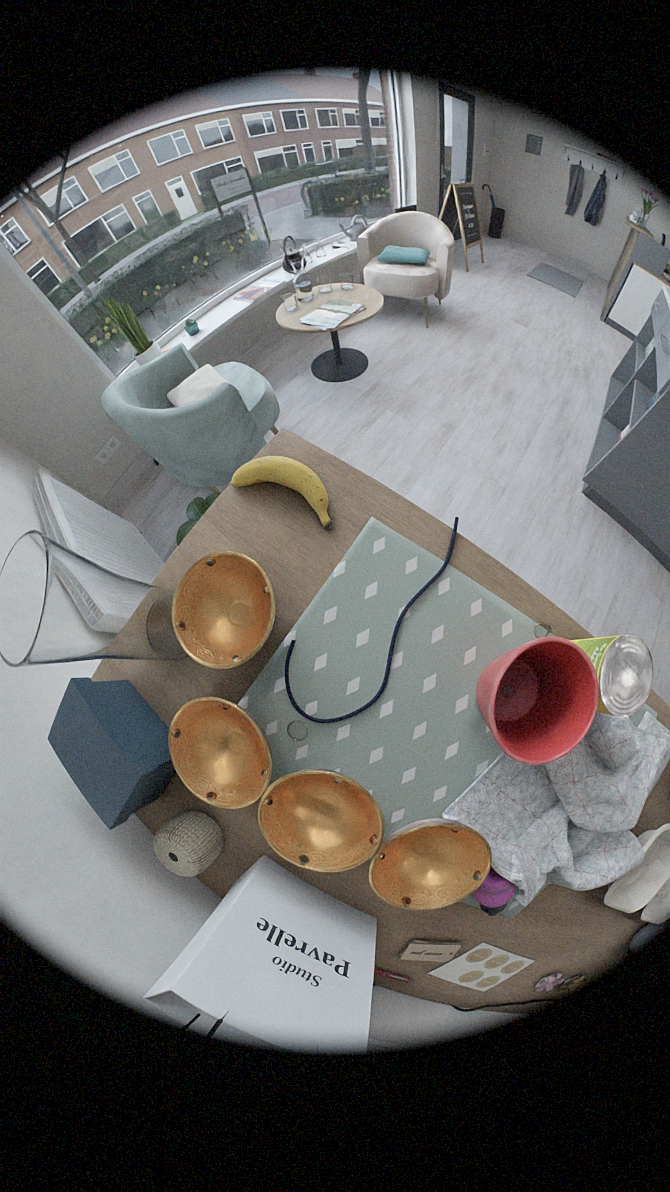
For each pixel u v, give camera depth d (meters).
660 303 0.582
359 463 1.415
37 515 0.727
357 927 0.183
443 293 1.446
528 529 1.204
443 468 1.347
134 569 0.907
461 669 0.292
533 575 1.145
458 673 0.291
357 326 1.772
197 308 1.321
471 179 1.482
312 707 0.303
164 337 1.283
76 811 0.211
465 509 1.274
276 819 0.233
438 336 1.644
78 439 1.173
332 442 1.475
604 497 1.101
